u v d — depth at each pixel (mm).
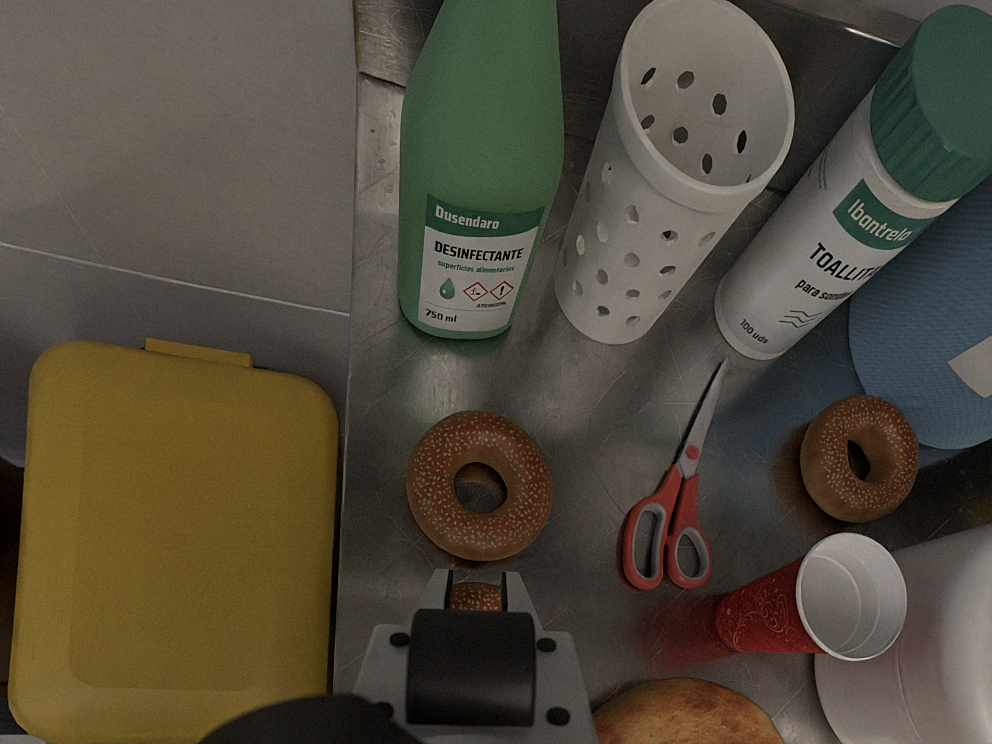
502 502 396
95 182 504
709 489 435
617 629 411
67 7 382
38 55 411
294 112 437
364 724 83
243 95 427
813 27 361
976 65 294
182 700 575
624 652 411
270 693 595
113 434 573
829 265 360
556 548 403
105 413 573
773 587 354
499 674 129
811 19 357
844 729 422
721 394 443
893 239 338
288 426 615
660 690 377
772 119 314
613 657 409
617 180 309
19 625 555
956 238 388
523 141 263
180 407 589
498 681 129
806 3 354
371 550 373
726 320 435
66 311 670
